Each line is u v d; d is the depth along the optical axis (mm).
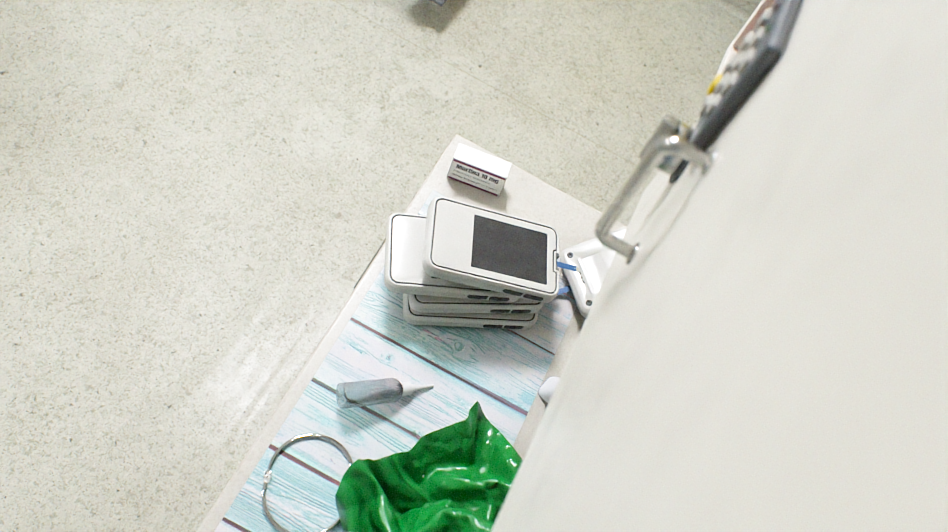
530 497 527
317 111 2312
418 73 2467
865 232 239
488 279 1024
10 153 2025
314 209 2163
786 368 243
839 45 378
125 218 2021
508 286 1034
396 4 2576
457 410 1053
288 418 995
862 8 373
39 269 1909
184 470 1783
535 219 1224
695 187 540
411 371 1062
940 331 175
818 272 258
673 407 331
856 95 315
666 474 296
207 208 2088
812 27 453
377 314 1088
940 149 221
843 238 253
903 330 190
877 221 235
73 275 1922
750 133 464
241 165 2171
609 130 2550
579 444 468
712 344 325
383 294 1104
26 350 1818
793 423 219
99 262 1953
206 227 2063
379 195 2233
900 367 183
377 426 1017
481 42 2590
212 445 1822
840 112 323
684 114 2663
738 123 513
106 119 2135
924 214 210
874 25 341
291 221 2130
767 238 329
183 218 2059
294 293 2039
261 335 1968
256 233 2090
